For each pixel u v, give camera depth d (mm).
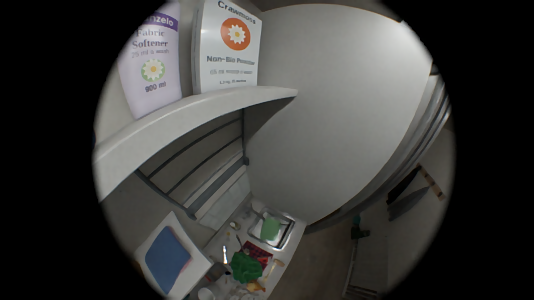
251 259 429
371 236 704
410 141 106
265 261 395
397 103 108
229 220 644
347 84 183
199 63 102
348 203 419
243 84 229
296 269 733
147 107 54
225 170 489
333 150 318
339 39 110
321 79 215
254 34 142
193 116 57
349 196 377
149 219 96
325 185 421
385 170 221
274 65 248
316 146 346
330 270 614
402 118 114
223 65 147
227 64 153
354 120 227
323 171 387
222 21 64
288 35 161
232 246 500
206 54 99
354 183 330
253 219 737
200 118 64
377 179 257
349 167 312
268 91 139
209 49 96
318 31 119
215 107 74
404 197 439
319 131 311
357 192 340
